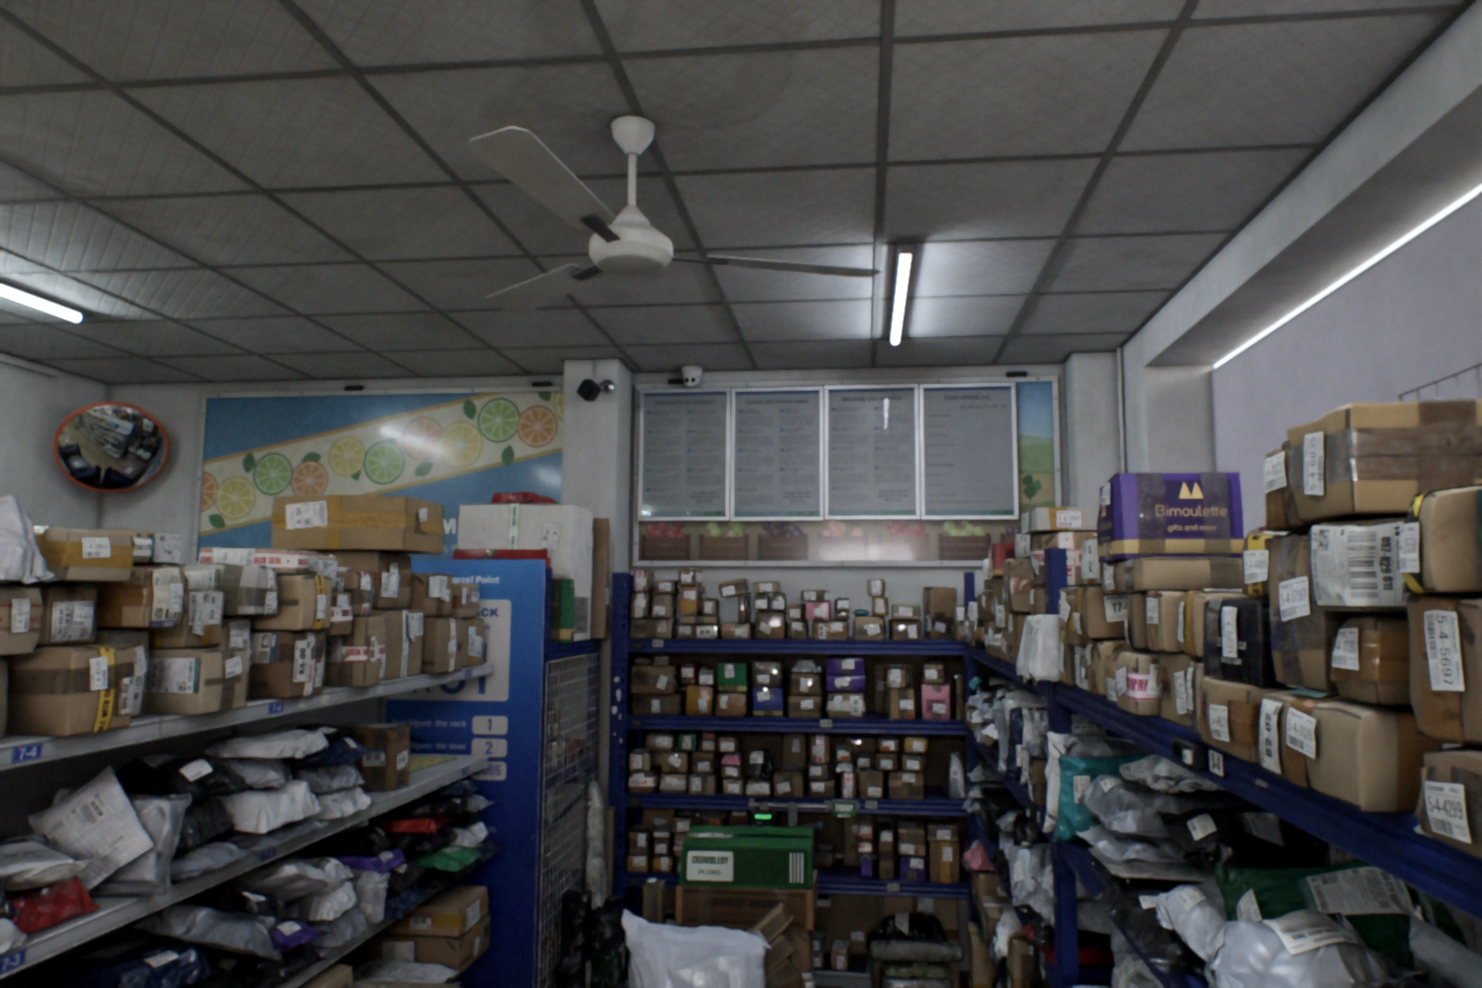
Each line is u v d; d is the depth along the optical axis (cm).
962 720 441.1
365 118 248.0
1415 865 82.5
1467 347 246.8
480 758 374.4
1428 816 74.2
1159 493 164.5
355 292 388.5
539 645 390.3
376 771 309.4
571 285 271.9
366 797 282.3
